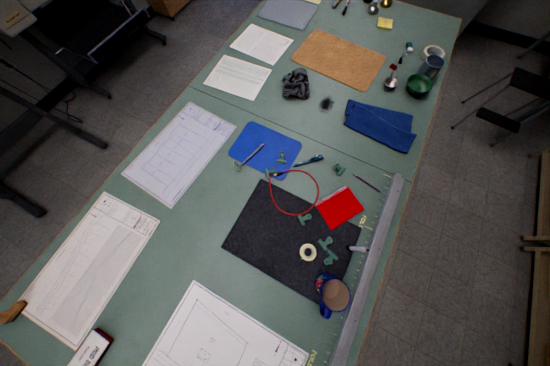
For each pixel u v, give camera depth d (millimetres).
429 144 1720
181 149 712
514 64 2031
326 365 492
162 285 559
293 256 577
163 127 747
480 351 1213
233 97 792
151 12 2335
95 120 1861
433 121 1803
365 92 791
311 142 715
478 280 1348
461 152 1689
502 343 1225
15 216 1550
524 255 1399
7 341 519
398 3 986
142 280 565
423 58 842
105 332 522
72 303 546
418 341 1235
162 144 720
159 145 719
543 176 1488
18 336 522
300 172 674
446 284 1342
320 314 530
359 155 694
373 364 1198
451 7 1724
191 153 705
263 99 787
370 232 602
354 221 614
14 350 512
